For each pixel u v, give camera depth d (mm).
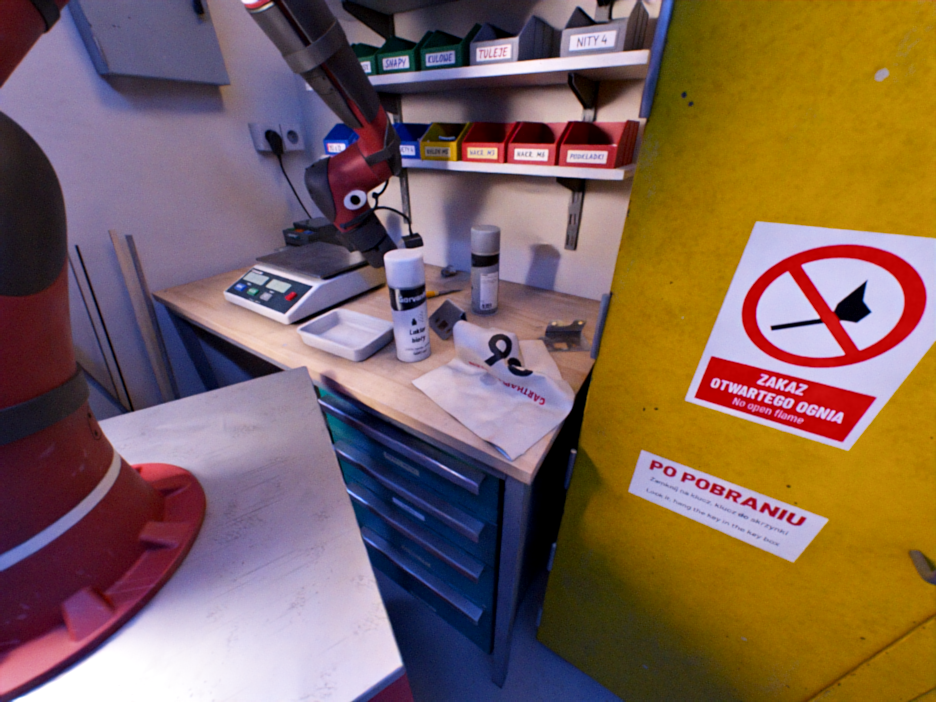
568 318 818
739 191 313
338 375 620
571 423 918
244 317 812
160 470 395
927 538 354
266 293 808
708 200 327
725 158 308
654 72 303
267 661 260
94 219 828
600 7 651
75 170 783
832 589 431
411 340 632
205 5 842
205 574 311
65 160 768
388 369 637
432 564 824
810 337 331
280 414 489
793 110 274
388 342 711
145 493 333
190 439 448
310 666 258
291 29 450
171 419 479
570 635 813
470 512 627
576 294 938
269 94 1069
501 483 551
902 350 302
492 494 565
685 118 310
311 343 691
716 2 271
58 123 746
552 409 541
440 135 826
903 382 311
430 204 1056
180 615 285
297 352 684
